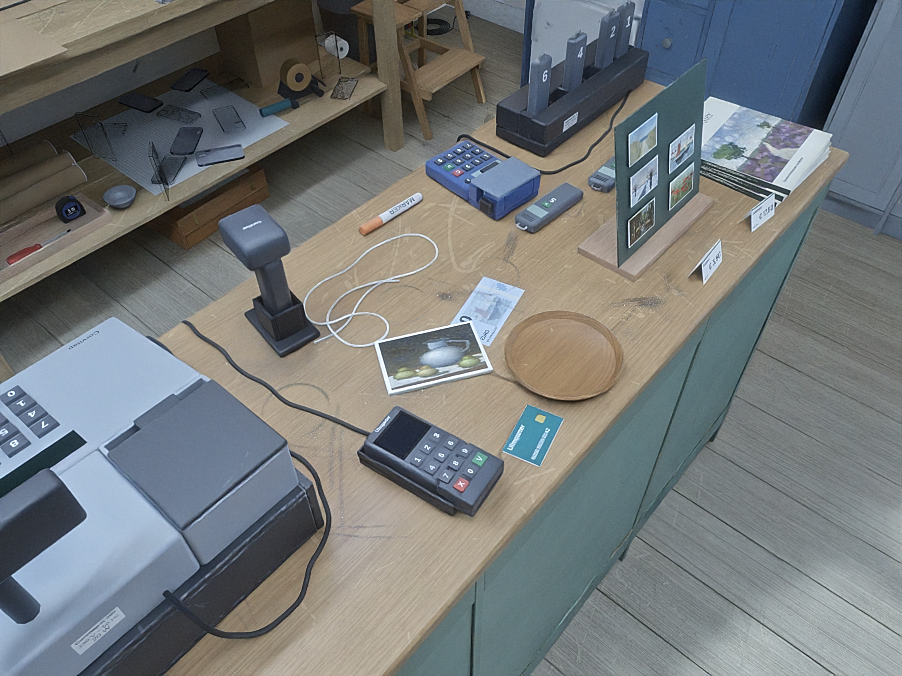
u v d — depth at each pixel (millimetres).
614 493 1316
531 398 1014
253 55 2720
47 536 603
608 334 1070
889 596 1763
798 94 2461
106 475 736
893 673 1648
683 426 1546
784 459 2020
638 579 1794
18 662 617
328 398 1019
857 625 1718
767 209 1258
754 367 2241
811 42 2345
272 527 793
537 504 908
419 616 813
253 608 821
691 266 1192
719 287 1158
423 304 1141
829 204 2722
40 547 604
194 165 2472
